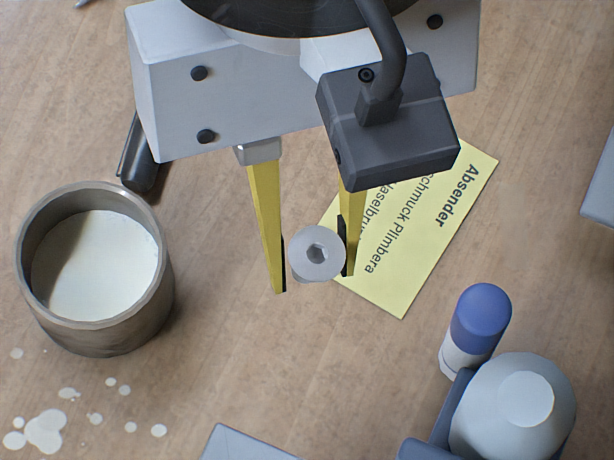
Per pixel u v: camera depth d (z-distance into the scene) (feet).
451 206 2.721
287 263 2.694
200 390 2.627
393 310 2.665
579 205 2.727
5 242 2.705
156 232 2.502
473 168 2.743
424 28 1.906
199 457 2.592
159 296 2.518
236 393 2.625
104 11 2.838
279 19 1.708
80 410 2.615
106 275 2.595
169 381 2.631
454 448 2.376
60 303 2.580
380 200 2.724
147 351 2.647
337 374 2.635
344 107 1.629
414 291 2.675
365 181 1.626
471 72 1.980
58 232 2.618
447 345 2.508
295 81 1.904
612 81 2.798
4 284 2.682
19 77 2.799
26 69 2.804
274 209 2.093
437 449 2.203
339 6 1.699
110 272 2.597
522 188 2.736
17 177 2.741
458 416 2.285
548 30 2.828
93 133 2.766
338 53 1.687
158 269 2.482
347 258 2.217
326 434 2.604
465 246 2.704
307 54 1.760
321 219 2.714
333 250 2.176
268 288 2.680
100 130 2.768
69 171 2.744
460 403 2.298
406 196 2.727
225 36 1.840
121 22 2.832
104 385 2.629
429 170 1.651
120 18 2.834
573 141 2.763
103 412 2.614
